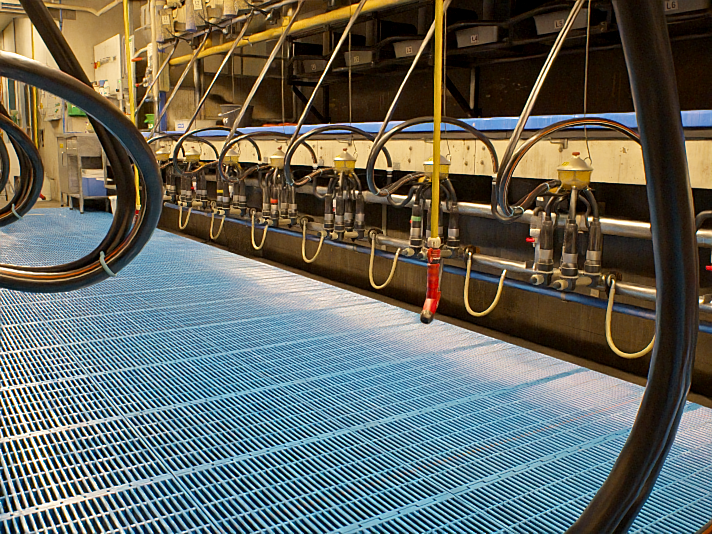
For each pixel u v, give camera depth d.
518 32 4.811
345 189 4.002
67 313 3.135
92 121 0.861
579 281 2.440
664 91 0.202
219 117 7.250
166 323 3.018
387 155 3.502
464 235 3.537
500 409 2.055
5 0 7.664
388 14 5.560
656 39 0.196
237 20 5.136
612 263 2.808
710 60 3.876
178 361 2.455
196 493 1.529
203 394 2.139
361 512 1.451
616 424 1.939
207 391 2.159
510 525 1.412
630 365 2.775
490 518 1.438
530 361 2.519
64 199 9.079
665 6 3.656
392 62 5.562
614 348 2.463
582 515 0.265
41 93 9.662
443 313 3.727
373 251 3.747
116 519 1.407
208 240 6.494
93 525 1.420
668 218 0.220
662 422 0.248
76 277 0.879
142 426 1.886
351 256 4.445
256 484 1.570
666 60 0.199
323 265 4.750
